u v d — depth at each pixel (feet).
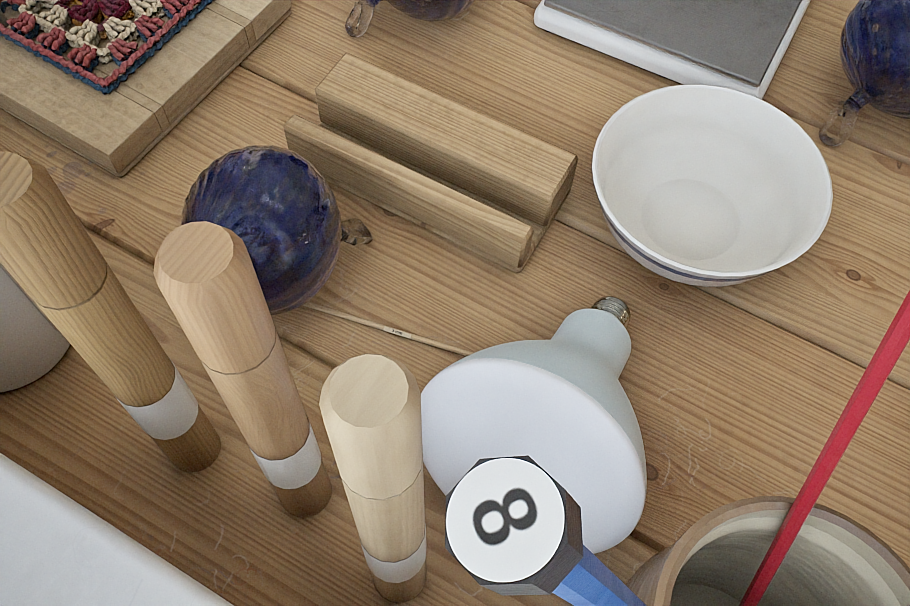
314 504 1.357
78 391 1.498
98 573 0.910
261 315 0.848
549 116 1.817
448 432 1.252
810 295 1.620
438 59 1.889
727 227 1.663
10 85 1.723
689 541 0.965
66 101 1.707
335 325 1.569
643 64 1.852
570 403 1.132
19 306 1.356
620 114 1.611
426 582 1.355
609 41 1.854
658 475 1.446
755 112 1.644
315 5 1.960
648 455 1.462
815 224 1.517
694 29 1.837
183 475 1.430
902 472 1.458
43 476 1.425
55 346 1.483
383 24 1.936
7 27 1.798
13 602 0.895
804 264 1.653
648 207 1.682
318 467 1.267
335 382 0.706
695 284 1.525
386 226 1.676
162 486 1.420
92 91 1.721
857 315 1.601
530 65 1.886
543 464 1.186
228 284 0.763
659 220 1.667
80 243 0.881
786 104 1.845
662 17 1.853
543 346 1.230
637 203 1.678
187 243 0.767
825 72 1.891
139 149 1.714
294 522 1.396
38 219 0.807
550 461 1.178
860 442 1.482
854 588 1.043
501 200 1.655
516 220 1.546
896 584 0.969
